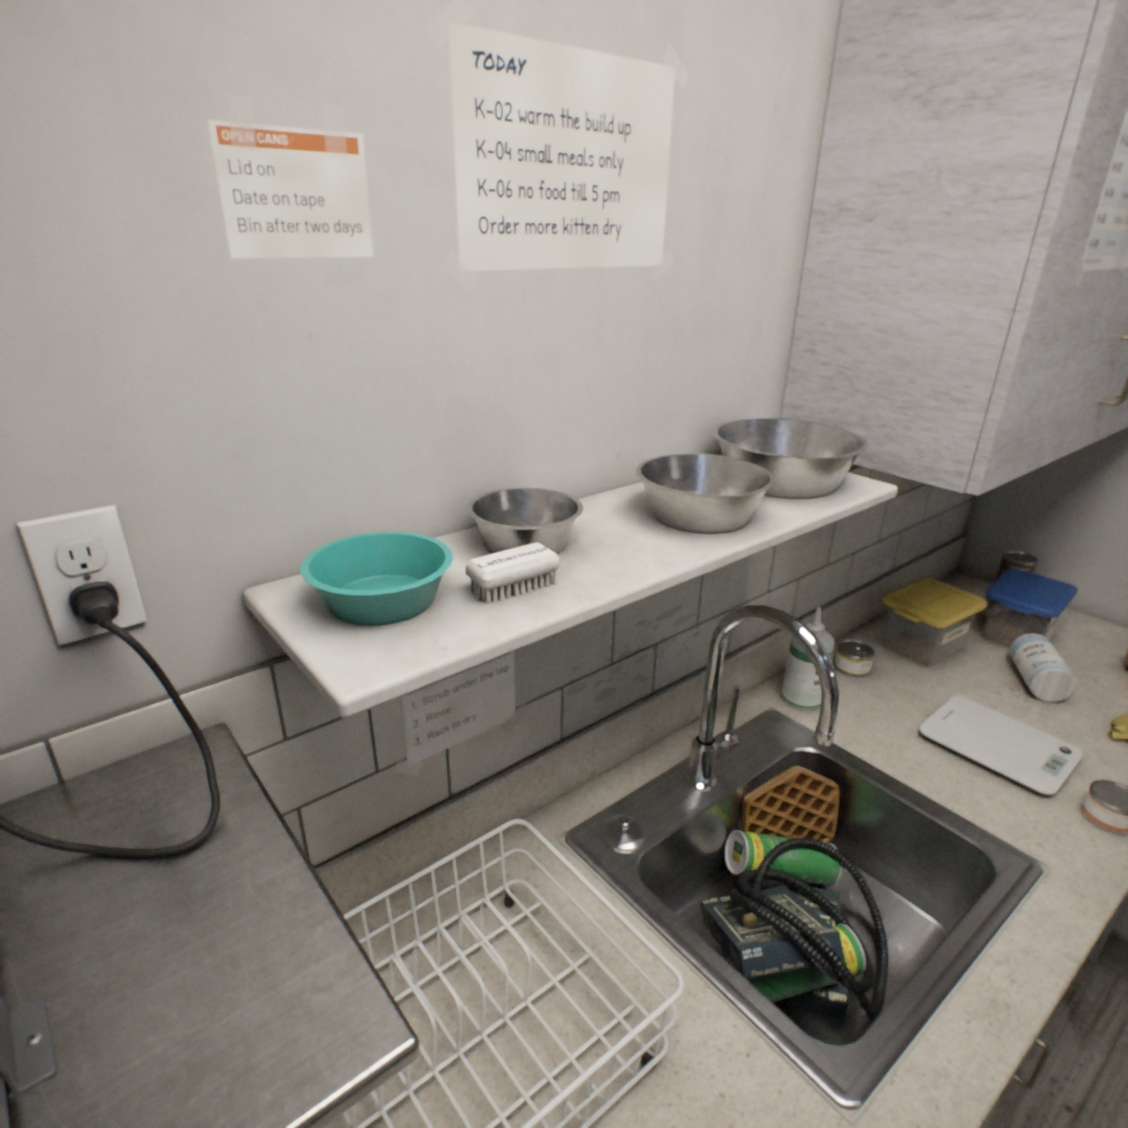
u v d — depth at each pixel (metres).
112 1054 0.446
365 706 0.562
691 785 1.164
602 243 0.845
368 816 0.915
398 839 0.948
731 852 1.176
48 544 0.591
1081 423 1.164
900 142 0.944
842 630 1.600
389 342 0.722
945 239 0.933
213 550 0.683
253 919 0.534
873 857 1.212
